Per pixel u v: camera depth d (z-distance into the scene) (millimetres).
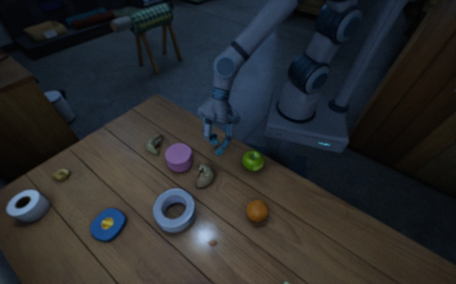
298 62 752
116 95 2375
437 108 1392
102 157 850
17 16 2794
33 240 642
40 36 2760
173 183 786
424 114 1456
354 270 620
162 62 2869
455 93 1290
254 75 2733
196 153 880
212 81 2612
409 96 1446
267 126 864
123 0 3762
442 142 1492
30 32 2843
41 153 1461
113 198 739
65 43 2991
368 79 2777
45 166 814
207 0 4582
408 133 1593
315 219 715
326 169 1818
